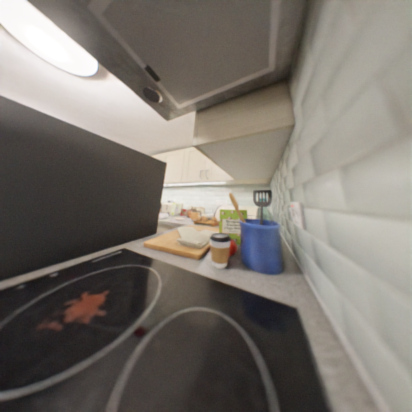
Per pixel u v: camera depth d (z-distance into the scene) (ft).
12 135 1.067
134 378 0.377
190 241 1.347
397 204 0.277
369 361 0.388
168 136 4.123
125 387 0.359
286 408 0.330
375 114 0.313
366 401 0.354
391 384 0.320
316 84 0.596
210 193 4.962
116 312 0.592
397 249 0.284
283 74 1.010
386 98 0.286
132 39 0.802
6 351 0.434
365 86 0.339
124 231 1.872
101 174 1.647
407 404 0.285
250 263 1.026
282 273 0.977
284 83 1.079
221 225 1.660
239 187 4.489
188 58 0.902
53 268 0.960
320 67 0.550
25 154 1.120
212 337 0.496
